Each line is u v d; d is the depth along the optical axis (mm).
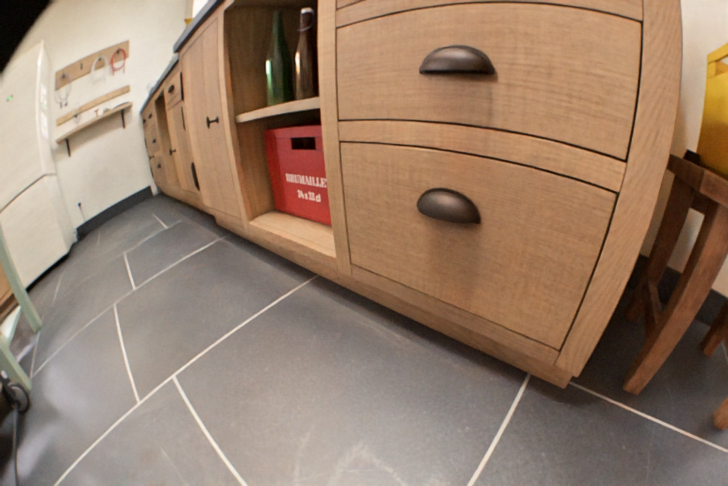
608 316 340
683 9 229
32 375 344
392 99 352
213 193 886
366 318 659
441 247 447
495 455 412
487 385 520
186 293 725
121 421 372
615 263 302
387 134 389
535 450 414
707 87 261
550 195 311
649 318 494
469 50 254
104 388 420
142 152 1660
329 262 644
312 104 461
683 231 597
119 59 906
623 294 756
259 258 876
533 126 277
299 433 432
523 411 474
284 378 518
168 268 846
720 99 221
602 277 321
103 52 699
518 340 452
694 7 198
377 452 416
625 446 397
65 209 1125
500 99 279
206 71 549
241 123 651
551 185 304
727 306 467
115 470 287
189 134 805
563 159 279
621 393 487
